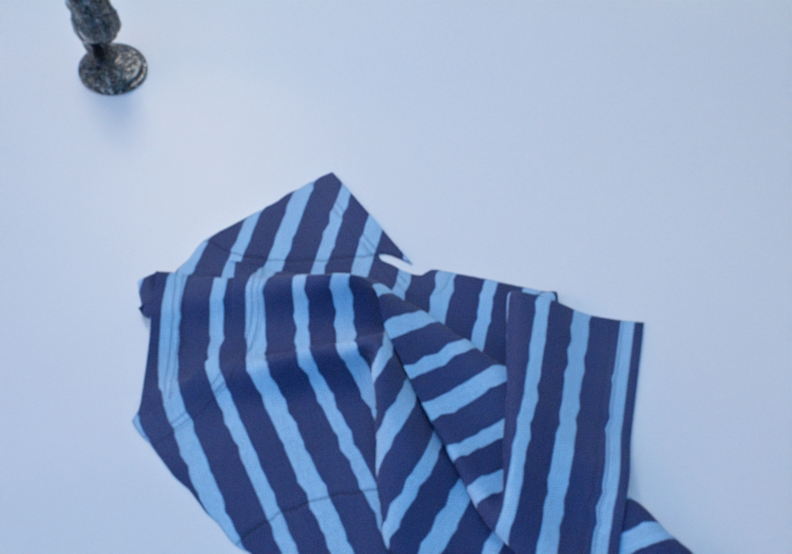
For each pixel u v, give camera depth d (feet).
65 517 2.361
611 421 2.471
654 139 2.984
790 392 2.518
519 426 2.368
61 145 2.998
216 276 2.719
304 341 2.592
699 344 2.597
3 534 2.340
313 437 2.458
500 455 2.406
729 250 2.759
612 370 2.550
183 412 2.494
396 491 2.329
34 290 2.714
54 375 2.570
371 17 3.288
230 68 3.167
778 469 2.406
